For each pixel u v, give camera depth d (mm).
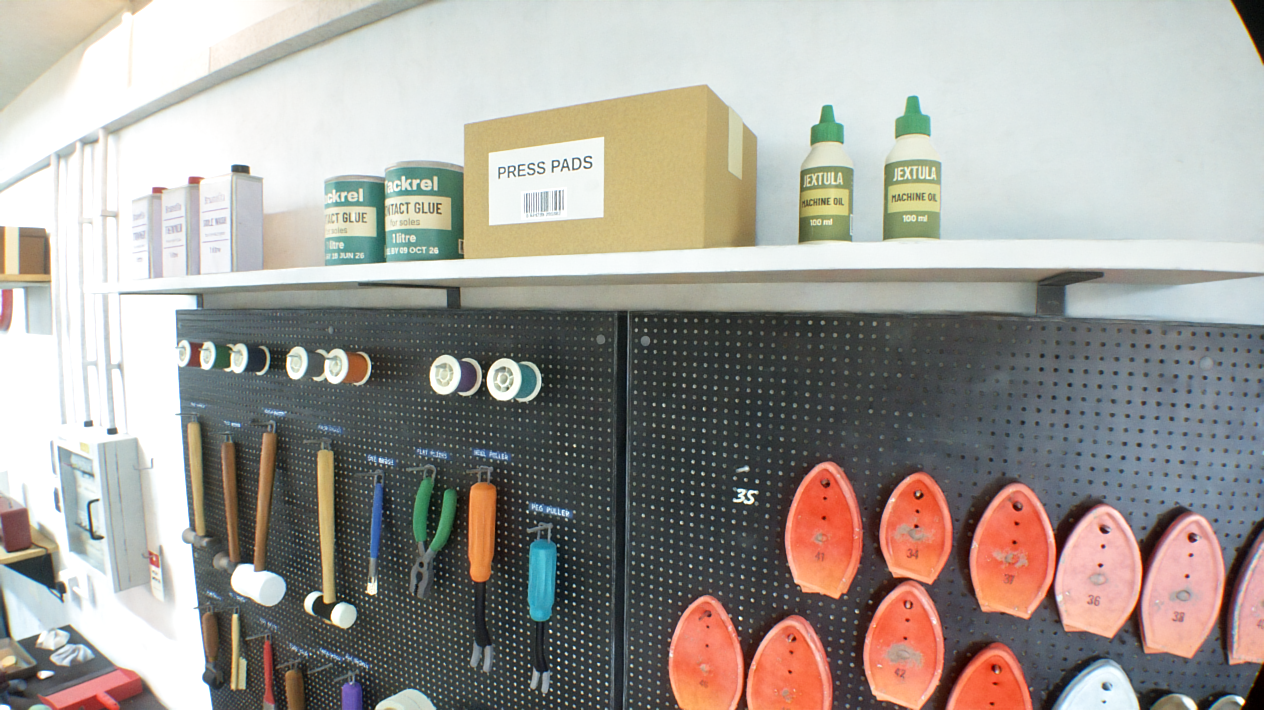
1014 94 561
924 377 604
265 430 1153
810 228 522
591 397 791
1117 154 521
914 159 476
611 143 556
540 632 819
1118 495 518
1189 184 492
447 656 954
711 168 531
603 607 803
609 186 560
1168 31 484
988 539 559
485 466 865
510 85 852
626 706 797
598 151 562
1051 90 544
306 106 1076
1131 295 526
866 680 643
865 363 624
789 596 680
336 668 1106
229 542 1214
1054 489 545
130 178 1452
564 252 587
